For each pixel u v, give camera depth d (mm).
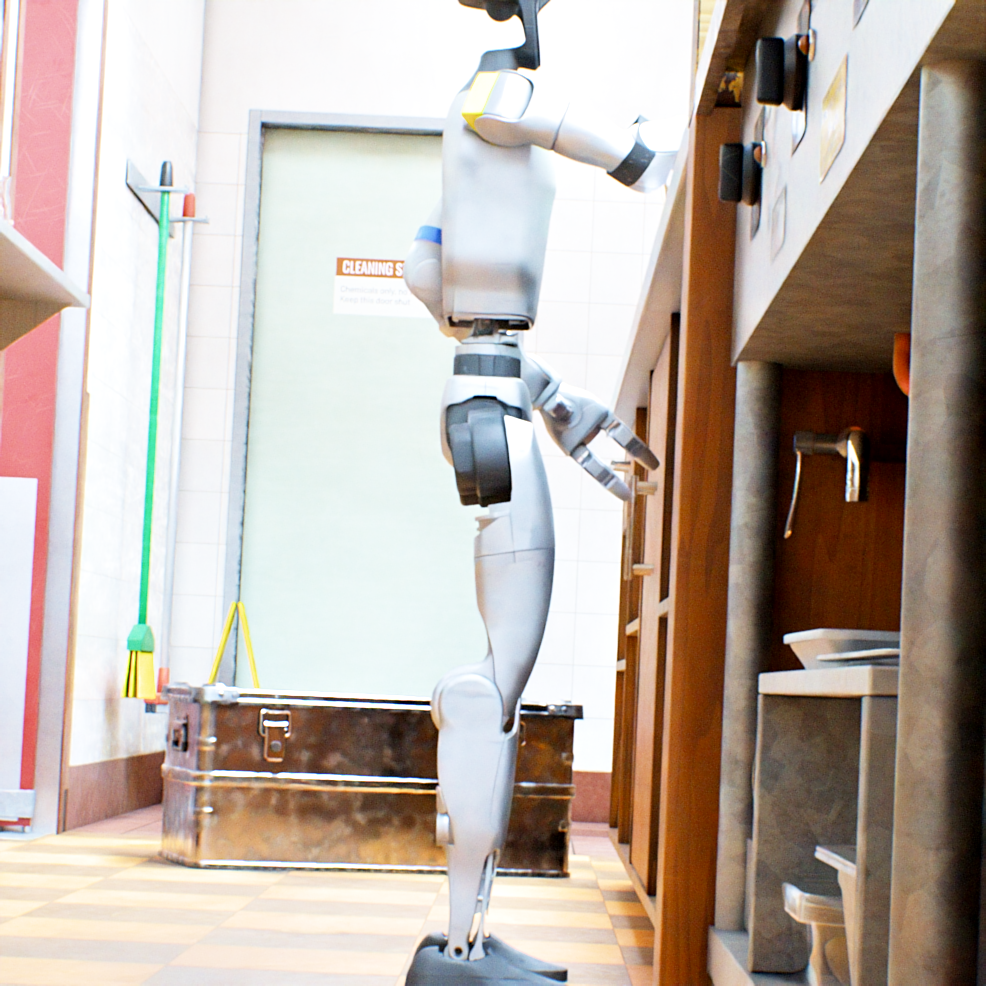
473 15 8587
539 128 3547
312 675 8535
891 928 1230
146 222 7564
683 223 3183
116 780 7479
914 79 1281
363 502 8569
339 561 8557
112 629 7287
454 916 3518
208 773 5637
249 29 8584
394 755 5757
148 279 7650
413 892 5258
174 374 8272
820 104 1703
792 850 1989
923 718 1222
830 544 2419
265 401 8590
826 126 1650
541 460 3547
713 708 2410
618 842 5181
